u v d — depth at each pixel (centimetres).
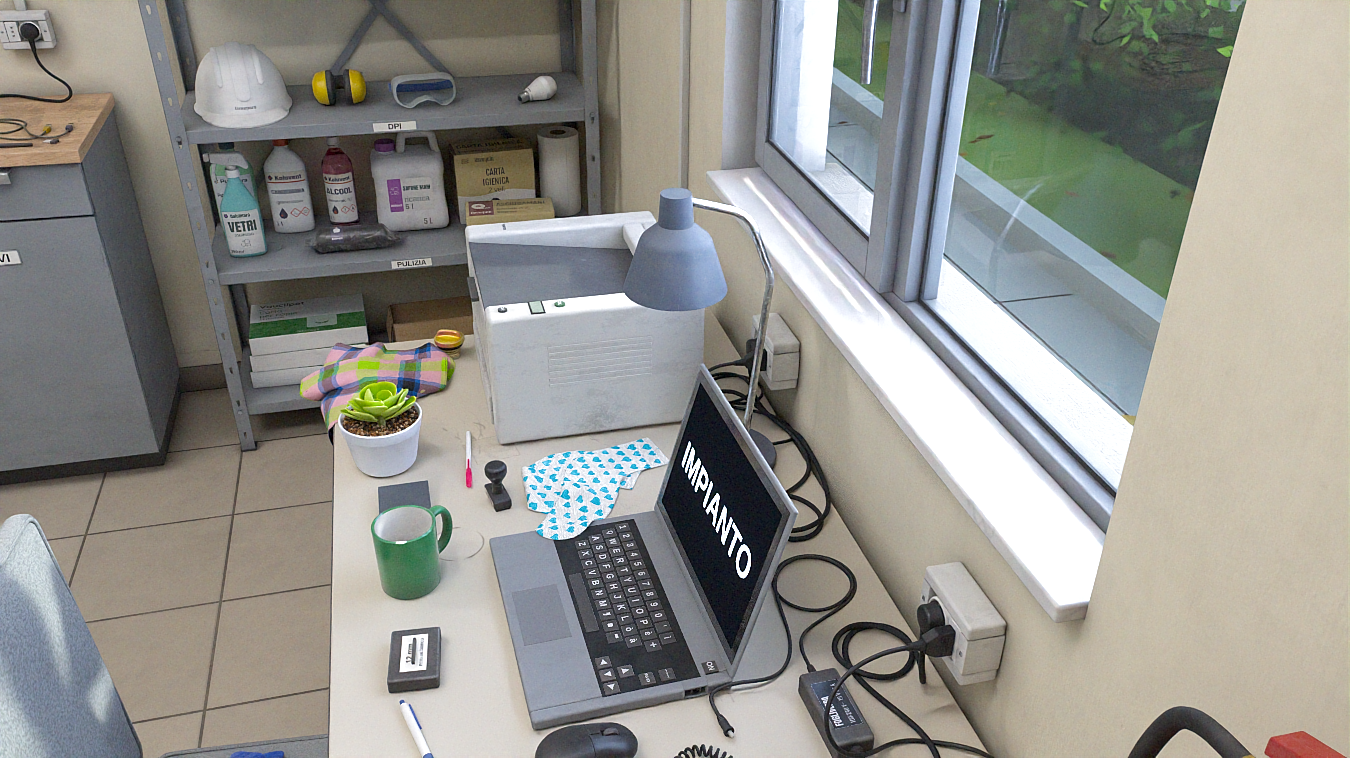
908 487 139.2
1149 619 94.7
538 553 149.6
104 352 274.5
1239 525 82.8
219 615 249.2
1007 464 122.6
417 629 136.5
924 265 149.5
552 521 158.1
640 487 165.9
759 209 186.5
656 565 147.7
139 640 242.4
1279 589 79.7
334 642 137.4
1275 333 77.2
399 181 296.5
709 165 210.6
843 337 147.7
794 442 180.7
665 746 124.0
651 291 148.3
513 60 307.8
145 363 287.5
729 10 189.4
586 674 130.7
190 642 241.9
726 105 197.5
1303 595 77.6
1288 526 78.2
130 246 287.3
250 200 282.3
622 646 134.7
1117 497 97.0
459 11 298.1
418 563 141.5
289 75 295.5
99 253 262.6
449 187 320.9
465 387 190.3
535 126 318.4
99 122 269.7
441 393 188.5
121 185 286.2
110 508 282.3
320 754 157.1
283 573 261.5
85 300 267.2
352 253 291.3
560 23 304.7
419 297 335.2
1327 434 73.9
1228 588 84.8
